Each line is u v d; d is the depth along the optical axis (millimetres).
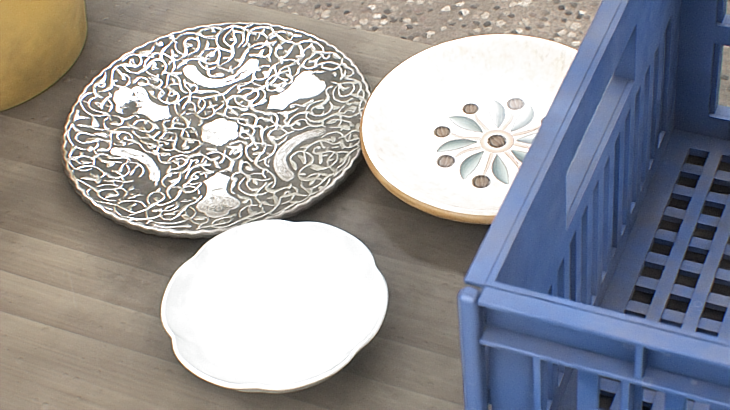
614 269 820
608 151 744
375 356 805
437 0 1299
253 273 840
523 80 928
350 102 931
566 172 675
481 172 880
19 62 942
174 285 819
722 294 815
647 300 817
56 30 953
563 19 1269
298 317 818
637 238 836
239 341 809
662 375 592
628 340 578
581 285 765
